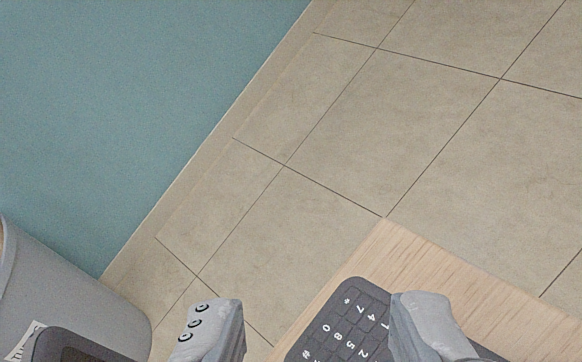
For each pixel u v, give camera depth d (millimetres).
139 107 1565
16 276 1234
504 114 1247
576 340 187
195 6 1497
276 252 1498
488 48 1339
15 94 1362
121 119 1555
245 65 1686
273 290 1455
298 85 1700
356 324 224
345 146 1494
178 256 1735
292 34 1713
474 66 1343
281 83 1752
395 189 1346
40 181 1520
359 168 1437
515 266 1107
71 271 1424
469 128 1287
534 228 1113
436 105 1367
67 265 1427
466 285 217
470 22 1400
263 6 1612
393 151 1392
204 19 1532
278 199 1569
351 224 1385
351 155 1469
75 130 1497
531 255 1097
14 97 1364
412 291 121
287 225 1511
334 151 1510
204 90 1653
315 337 232
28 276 1263
